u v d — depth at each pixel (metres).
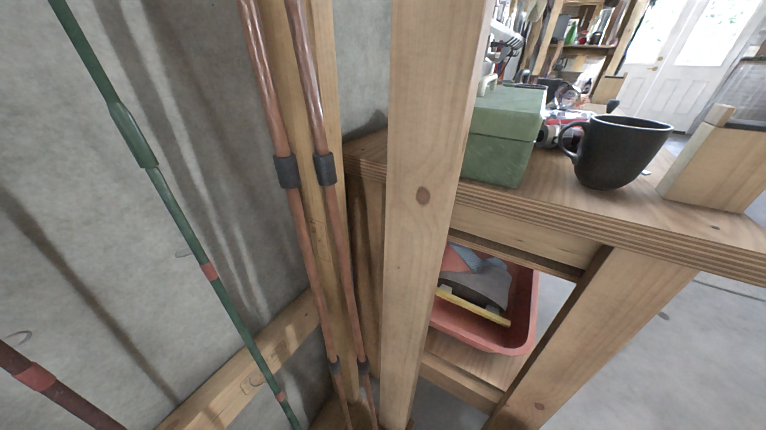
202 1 0.267
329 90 0.338
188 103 0.283
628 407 0.908
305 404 0.755
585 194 0.365
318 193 0.424
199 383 0.407
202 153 0.311
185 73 0.273
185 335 0.362
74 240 0.238
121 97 0.237
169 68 0.260
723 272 0.286
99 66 0.140
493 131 0.344
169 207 0.182
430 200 0.320
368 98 0.573
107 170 0.243
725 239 0.281
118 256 0.270
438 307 0.951
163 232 0.300
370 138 0.571
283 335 0.493
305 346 0.656
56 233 0.227
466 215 0.478
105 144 0.237
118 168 0.250
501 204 0.376
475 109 0.343
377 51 0.550
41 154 0.207
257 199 0.399
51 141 0.210
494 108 0.337
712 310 1.274
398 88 0.272
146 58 0.244
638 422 0.871
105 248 0.259
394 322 0.496
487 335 0.861
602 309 0.396
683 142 3.917
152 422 0.358
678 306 1.289
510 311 0.944
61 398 0.154
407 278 0.414
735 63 3.745
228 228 0.370
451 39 0.228
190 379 0.390
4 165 0.194
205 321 0.383
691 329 1.180
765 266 0.266
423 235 0.353
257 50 0.211
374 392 0.926
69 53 0.204
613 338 0.409
